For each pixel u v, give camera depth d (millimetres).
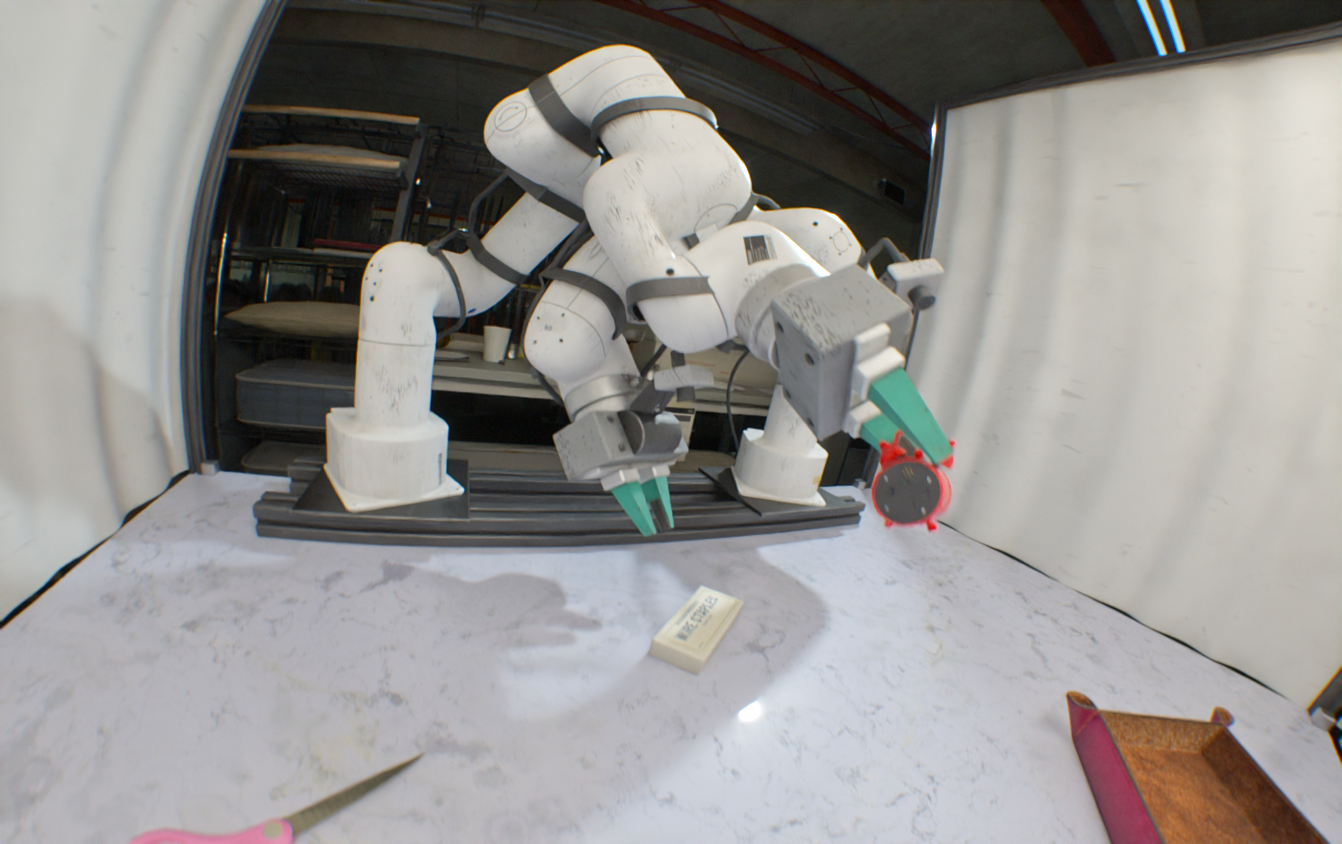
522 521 440
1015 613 422
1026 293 611
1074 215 515
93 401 209
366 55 1901
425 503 413
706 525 549
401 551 386
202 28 193
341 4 1382
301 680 200
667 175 275
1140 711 223
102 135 148
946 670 322
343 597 295
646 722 249
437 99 2675
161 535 262
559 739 221
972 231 701
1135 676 274
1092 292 508
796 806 186
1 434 116
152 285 278
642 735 237
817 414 261
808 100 2755
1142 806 110
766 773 213
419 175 1165
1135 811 112
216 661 179
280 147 954
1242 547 281
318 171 1026
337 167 1050
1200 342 356
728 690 291
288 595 272
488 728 217
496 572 394
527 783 183
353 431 379
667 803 185
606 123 288
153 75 173
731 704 276
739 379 1765
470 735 207
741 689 293
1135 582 409
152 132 204
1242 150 254
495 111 306
